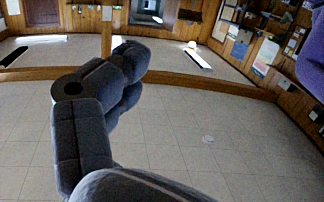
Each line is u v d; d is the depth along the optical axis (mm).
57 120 56
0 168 1321
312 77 342
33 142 1507
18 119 1703
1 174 1287
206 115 1952
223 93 2395
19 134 1565
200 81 2293
